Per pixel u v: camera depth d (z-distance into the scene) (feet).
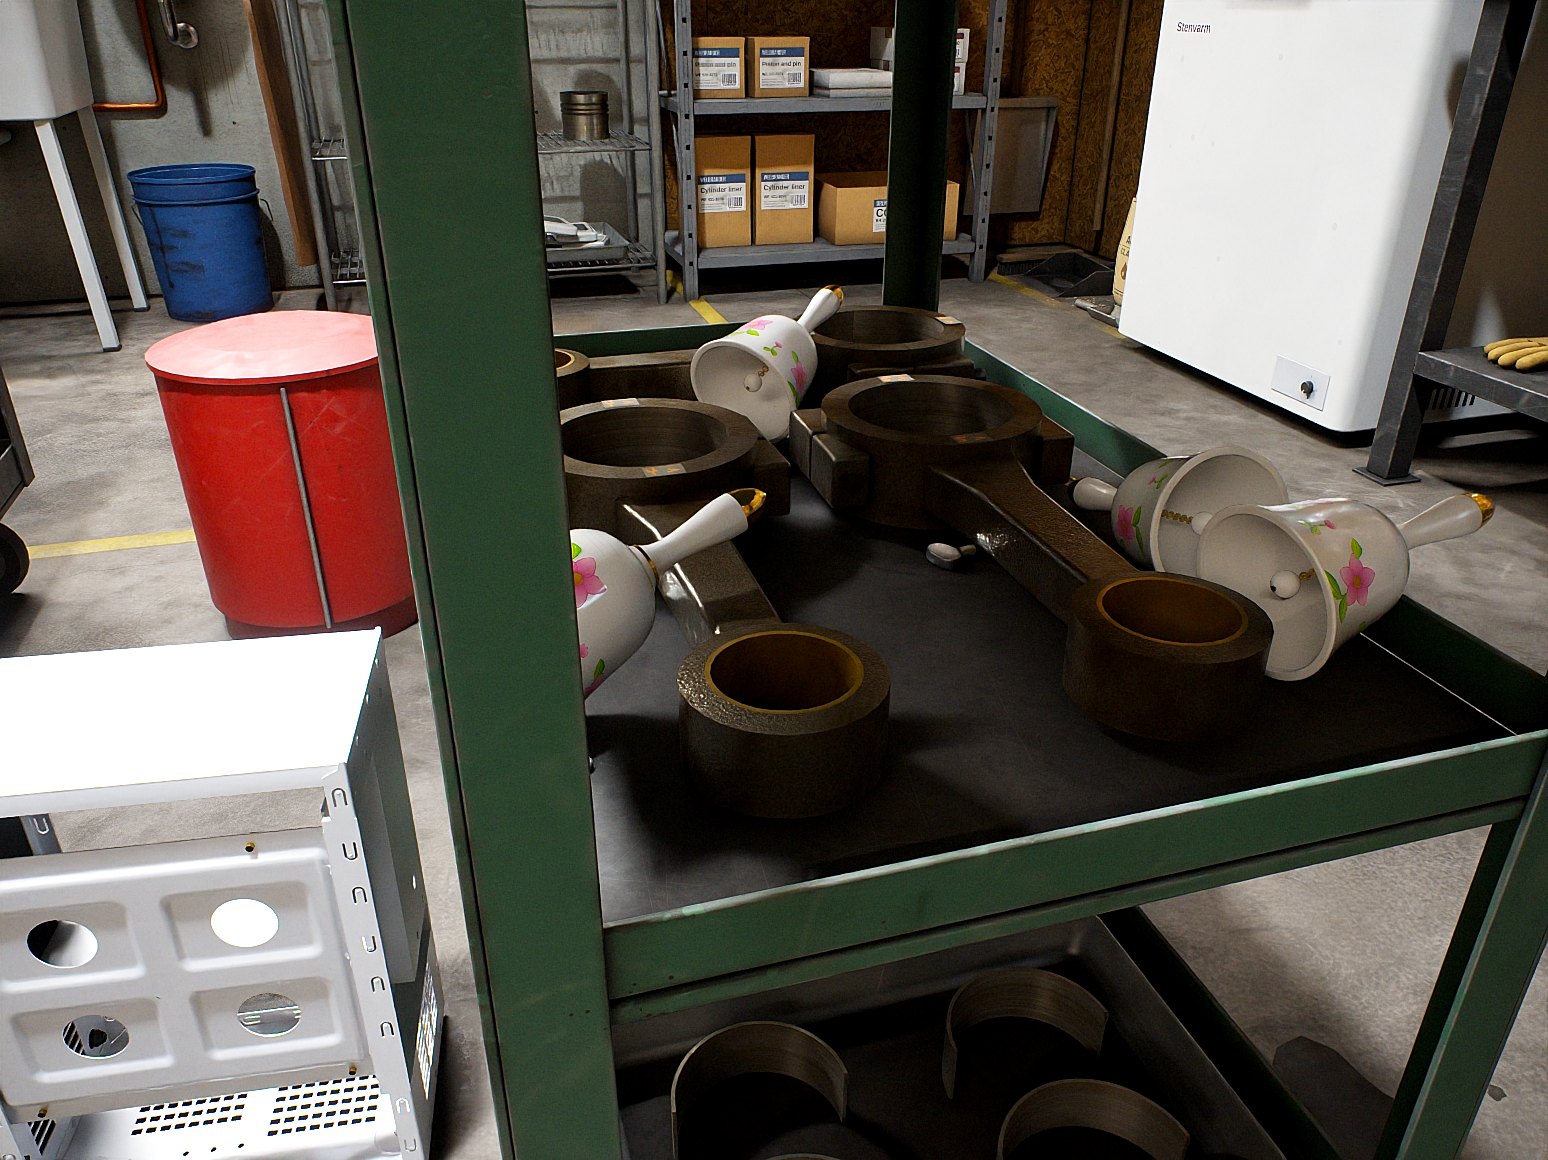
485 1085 3.008
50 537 6.015
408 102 0.775
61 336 9.513
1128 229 10.270
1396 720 1.676
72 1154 2.795
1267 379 7.666
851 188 10.886
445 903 3.609
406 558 5.036
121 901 2.279
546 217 10.728
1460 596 5.488
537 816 1.057
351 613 4.901
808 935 1.244
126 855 2.248
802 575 2.086
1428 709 1.702
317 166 10.520
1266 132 7.383
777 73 10.378
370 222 0.800
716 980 1.239
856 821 1.466
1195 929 3.522
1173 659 1.531
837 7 11.364
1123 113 11.801
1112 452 2.537
